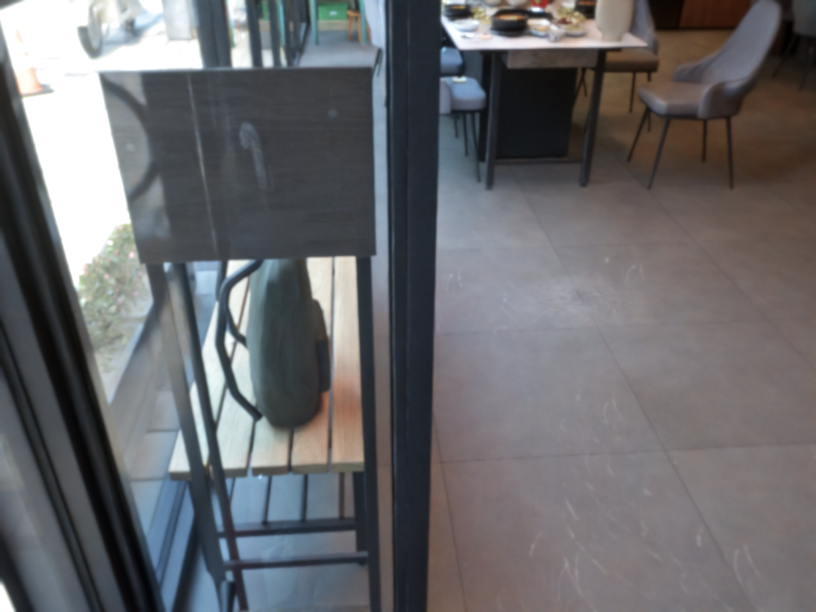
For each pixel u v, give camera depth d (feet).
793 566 5.750
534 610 5.409
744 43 11.949
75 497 3.704
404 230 3.160
